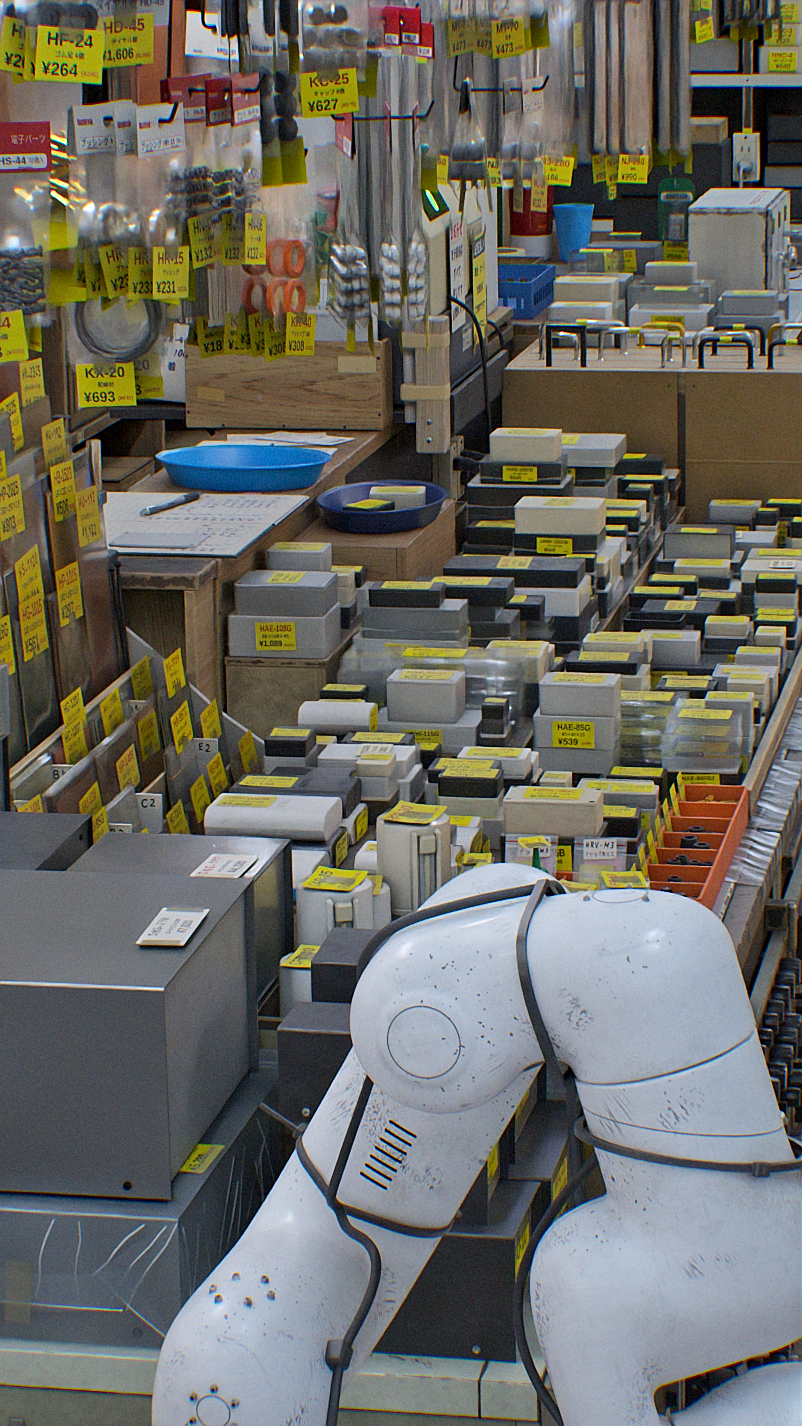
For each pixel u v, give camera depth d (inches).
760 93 265.31
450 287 195.81
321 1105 67.35
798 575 183.30
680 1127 59.24
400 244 132.00
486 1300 97.35
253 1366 62.64
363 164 130.09
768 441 204.18
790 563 184.60
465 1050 59.93
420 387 188.85
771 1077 140.52
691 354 210.83
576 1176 63.53
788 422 203.71
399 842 115.88
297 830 134.60
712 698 155.01
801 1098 153.95
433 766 144.53
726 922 136.51
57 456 150.44
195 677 154.44
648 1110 59.28
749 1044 59.85
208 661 156.17
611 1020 59.13
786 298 223.15
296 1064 98.93
